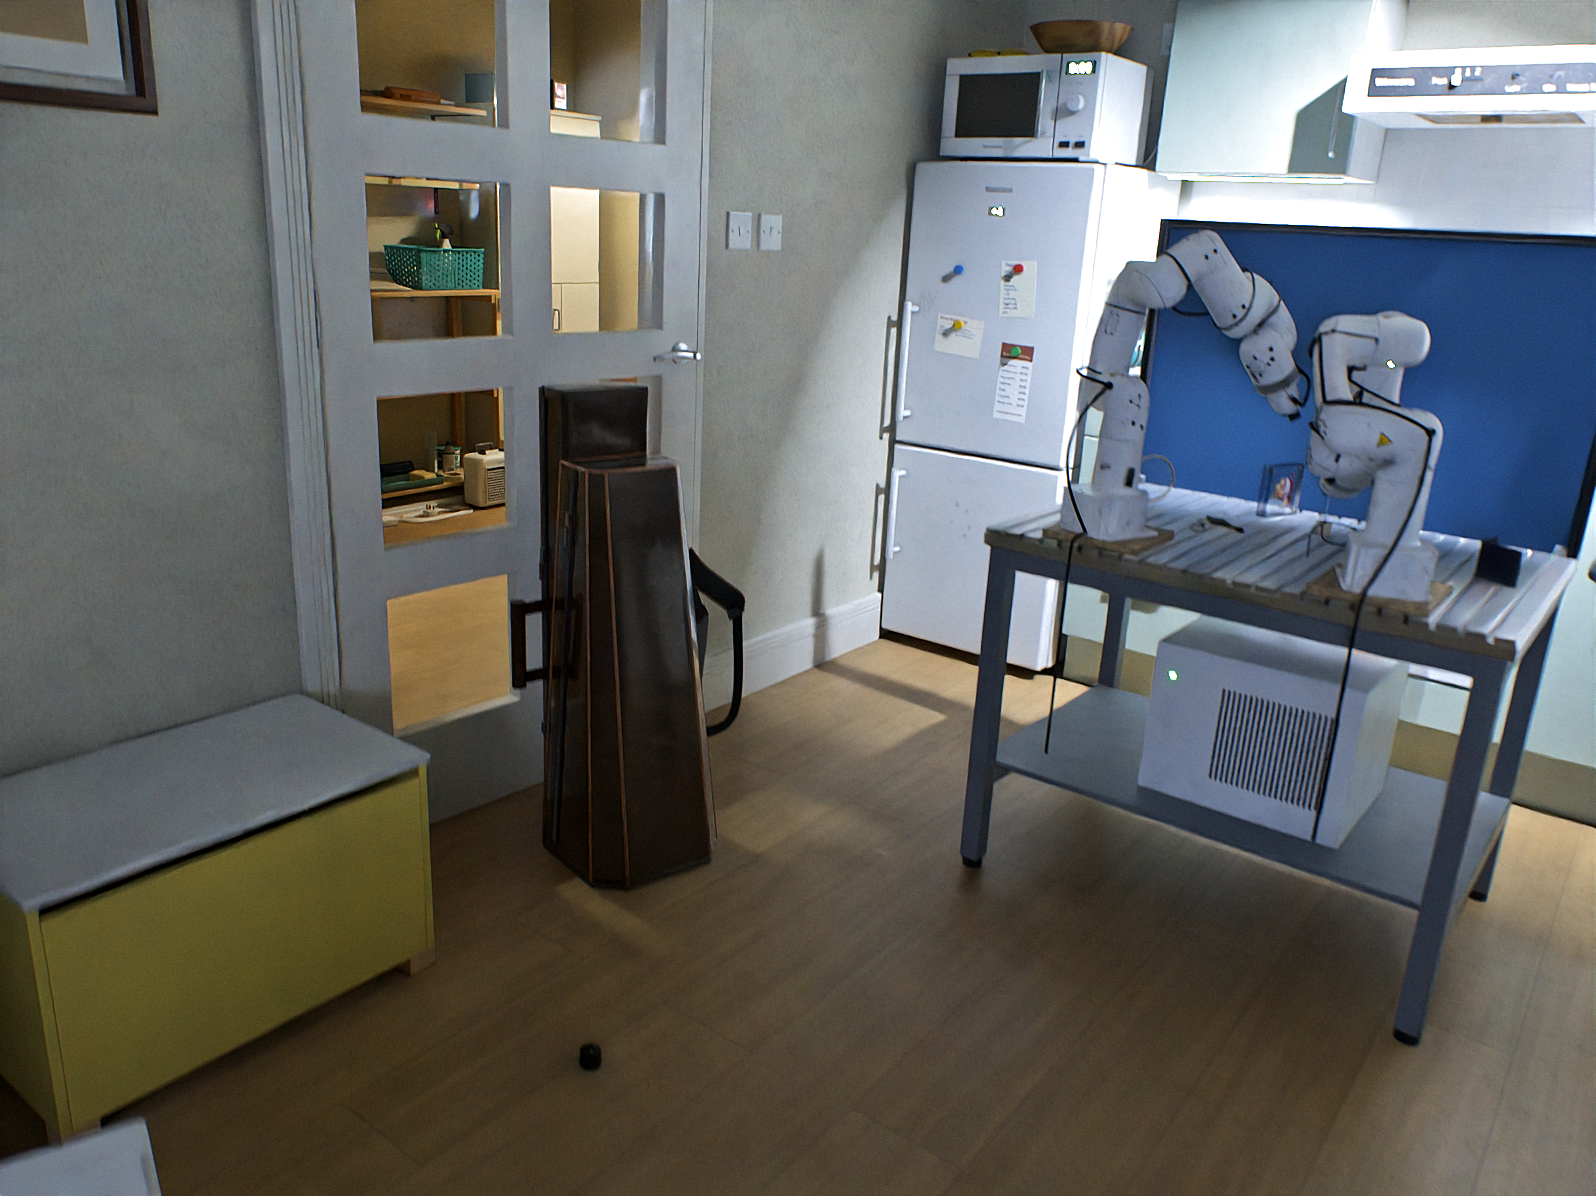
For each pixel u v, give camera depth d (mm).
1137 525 2188
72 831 1680
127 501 1909
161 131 1830
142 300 1861
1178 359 2661
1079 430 3351
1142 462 2761
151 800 1775
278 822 2023
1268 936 2295
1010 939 2243
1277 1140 1774
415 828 1989
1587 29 2926
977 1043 1952
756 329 3047
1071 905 2367
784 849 2523
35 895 1525
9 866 1586
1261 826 2220
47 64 1683
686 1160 1681
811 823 2637
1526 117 2826
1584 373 2205
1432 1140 1789
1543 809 2873
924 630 3706
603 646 2256
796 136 3008
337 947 1915
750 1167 1674
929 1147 1727
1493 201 3110
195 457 1980
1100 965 2177
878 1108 1798
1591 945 2318
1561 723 2756
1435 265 2318
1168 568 2079
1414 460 1868
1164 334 2669
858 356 3432
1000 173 3248
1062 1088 1859
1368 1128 1807
